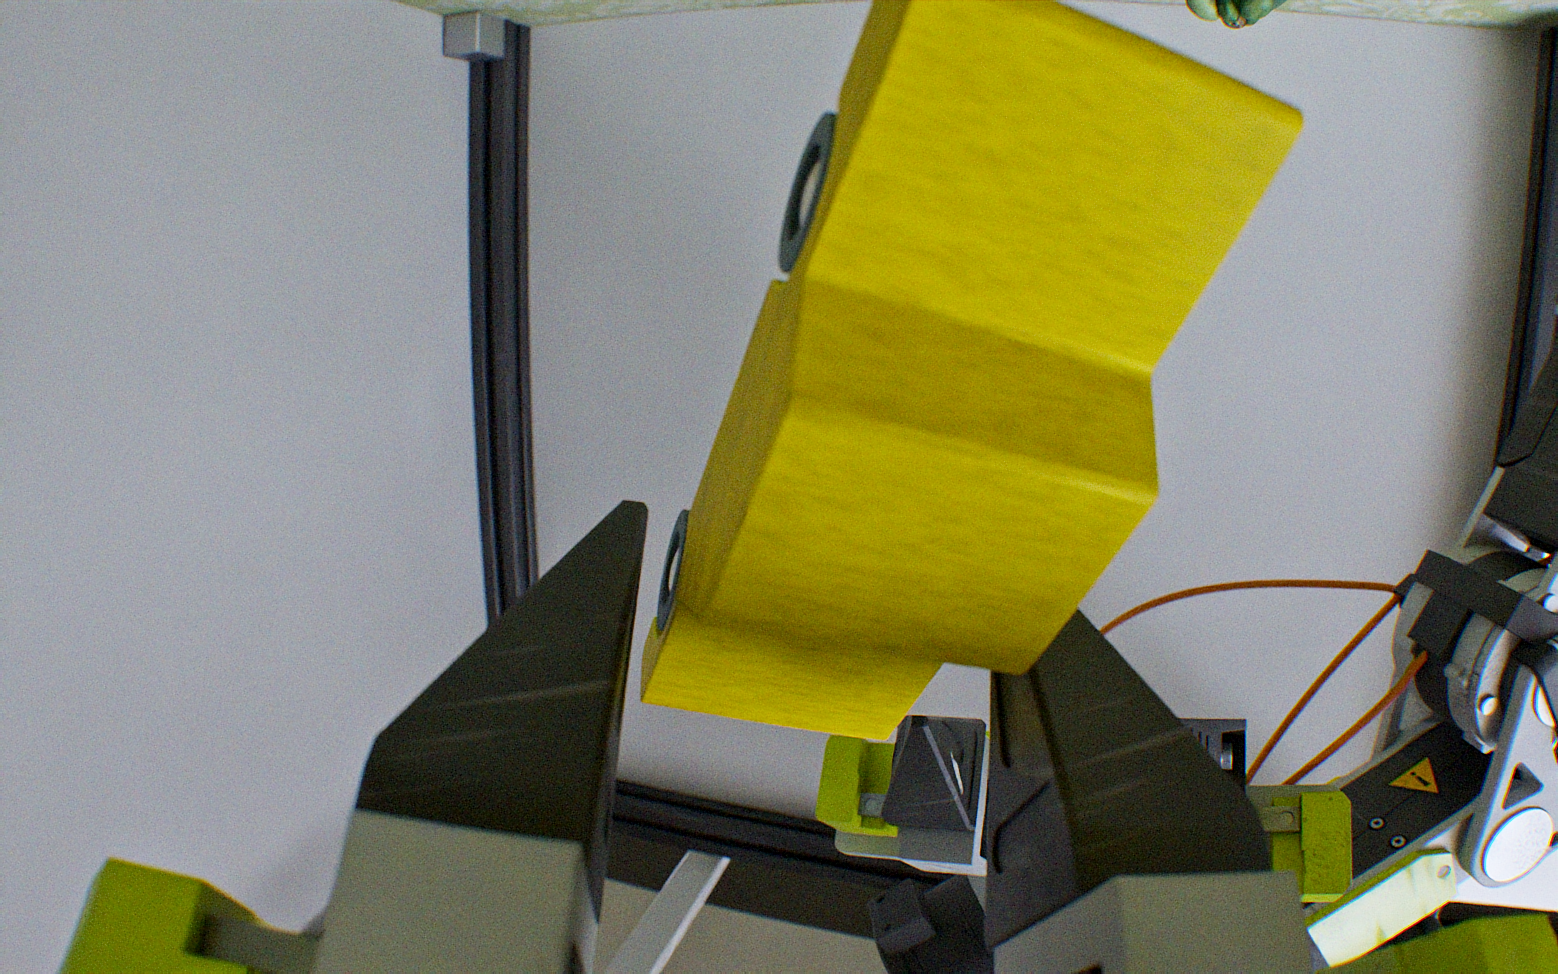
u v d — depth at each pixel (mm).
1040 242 92
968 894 336
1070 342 100
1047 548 101
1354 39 589
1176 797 105
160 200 489
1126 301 97
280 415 609
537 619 118
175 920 81
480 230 795
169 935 80
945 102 82
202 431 542
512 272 806
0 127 384
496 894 79
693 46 743
